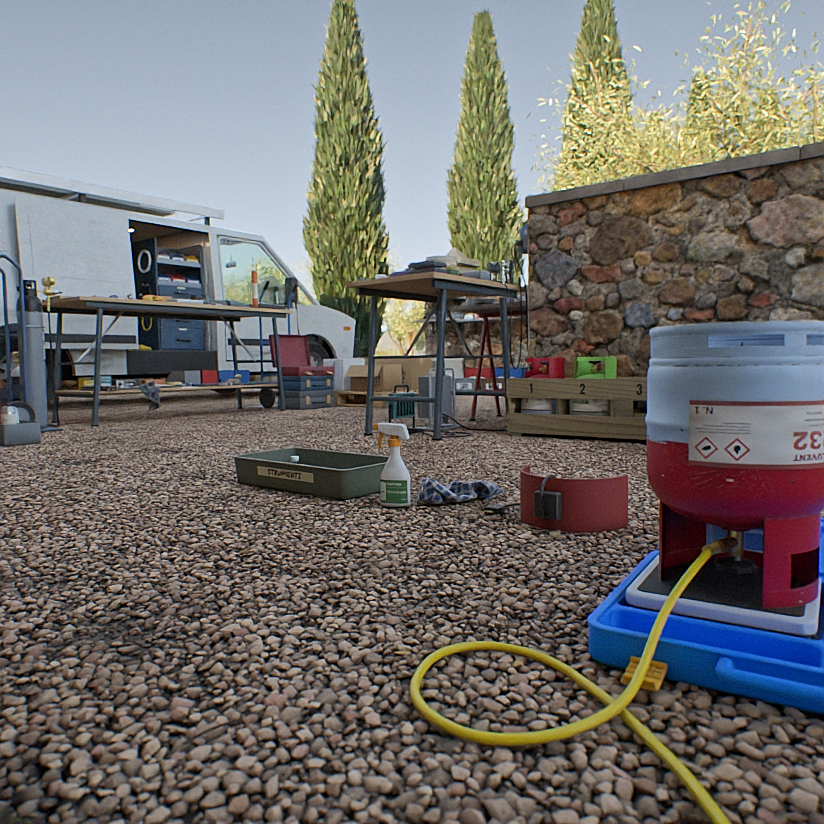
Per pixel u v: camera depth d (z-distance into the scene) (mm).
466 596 1119
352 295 14155
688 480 893
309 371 5882
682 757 666
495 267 3816
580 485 1503
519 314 4389
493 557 1324
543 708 745
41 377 4155
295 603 1095
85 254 6192
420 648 918
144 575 1252
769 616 849
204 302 5099
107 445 3331
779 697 741
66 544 1495
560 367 3449
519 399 3596
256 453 2283
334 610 1064
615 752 657
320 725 721
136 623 1035
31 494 2066
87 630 1009
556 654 900
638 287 3386
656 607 921
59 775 642
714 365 863
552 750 676
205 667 866
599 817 575
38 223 5888
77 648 952
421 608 1053
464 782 631
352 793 607
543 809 597
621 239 3425
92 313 5014
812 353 842
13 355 4418
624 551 1380
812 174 2891
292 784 623
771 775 618
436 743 696
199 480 2279
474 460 2654
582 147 10544
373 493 1989
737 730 719
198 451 3074
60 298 4576
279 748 680
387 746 681
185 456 2887
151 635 986
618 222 3427
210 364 7367
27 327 4091
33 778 640
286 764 670
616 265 3460
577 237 3580
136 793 627
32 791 622
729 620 872
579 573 1229
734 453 851
